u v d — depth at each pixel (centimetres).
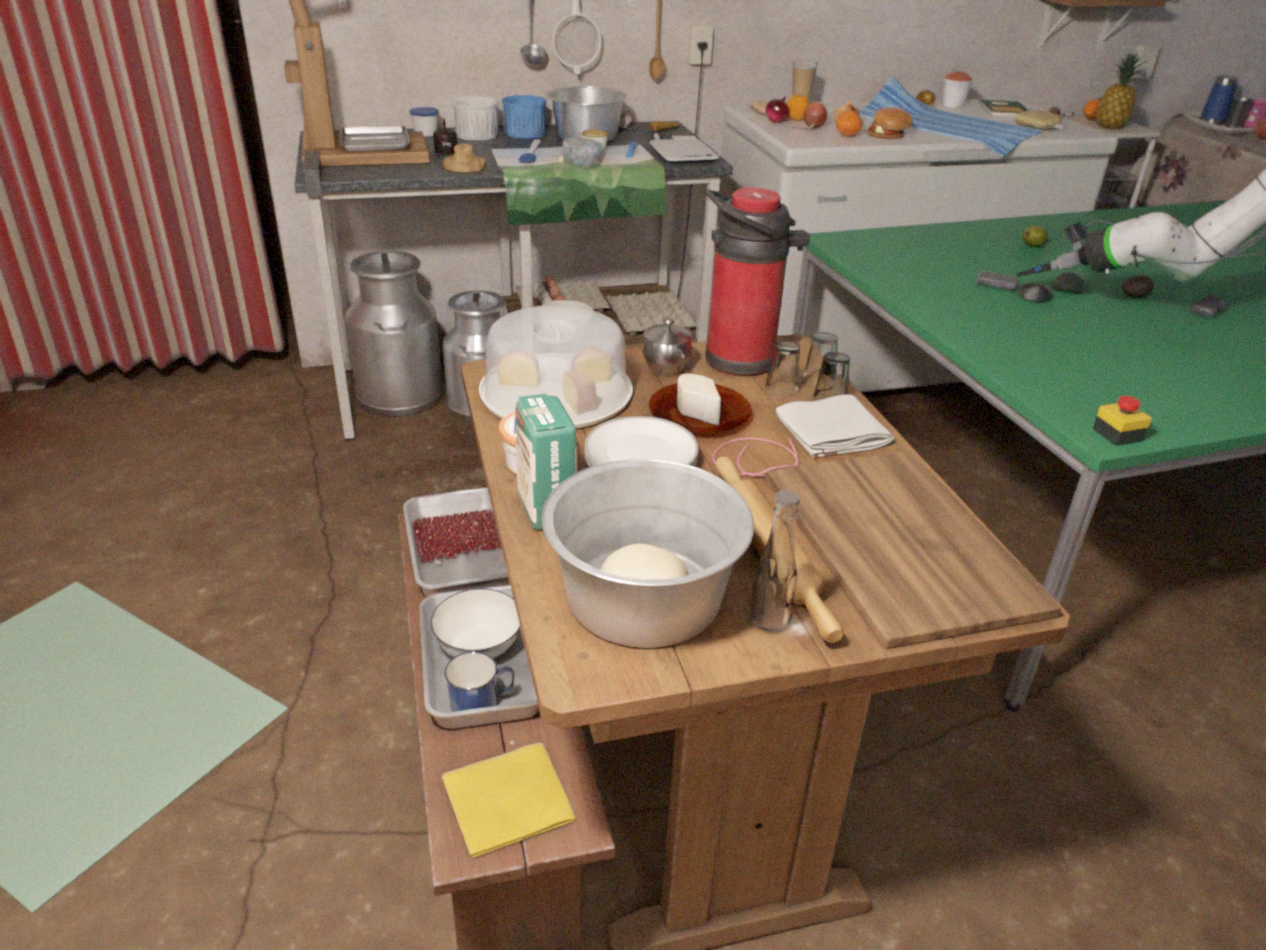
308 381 346.5
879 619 129.3
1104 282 261.9
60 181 300.6
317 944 171.3
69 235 308.9
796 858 166.3
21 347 318.7
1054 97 374.3
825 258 274.6
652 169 287.0
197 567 257.4
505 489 155.6
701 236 368.1
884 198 301.8
